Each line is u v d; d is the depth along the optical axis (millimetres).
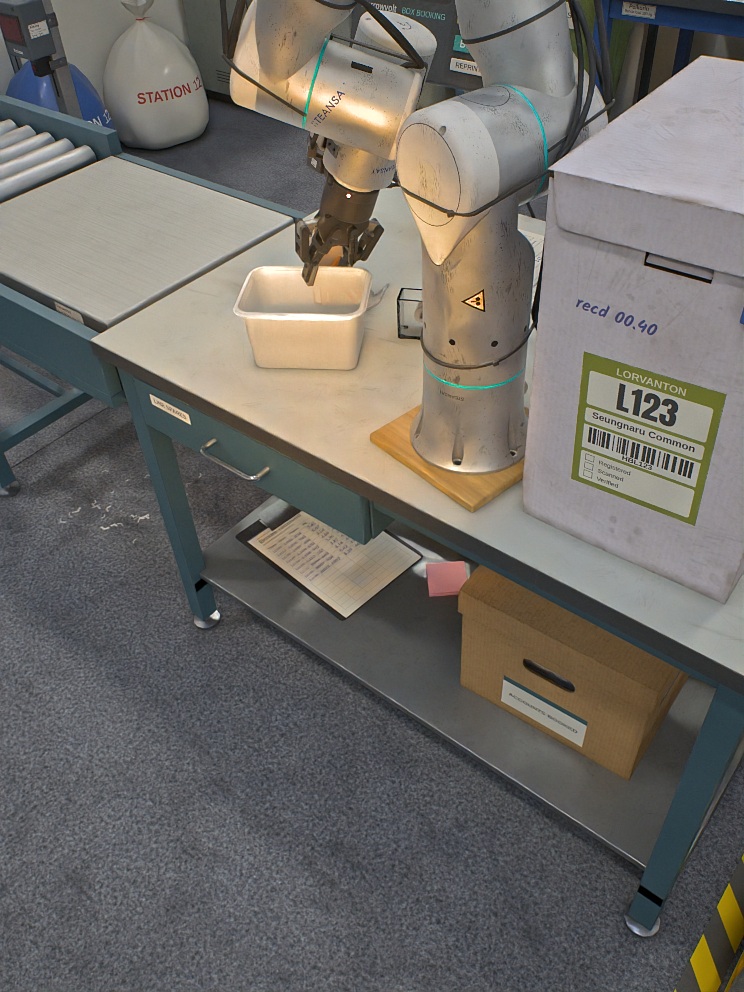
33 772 1616
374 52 1023
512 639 1326
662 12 2393
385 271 1474
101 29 3707
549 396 903
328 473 1136
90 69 3743
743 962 1104
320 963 1352
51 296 1468
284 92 973
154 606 1895
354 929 1386
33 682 1764
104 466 2247
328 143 1130
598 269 780
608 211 735
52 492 2183
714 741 977
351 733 1644
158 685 1744
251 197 1734
